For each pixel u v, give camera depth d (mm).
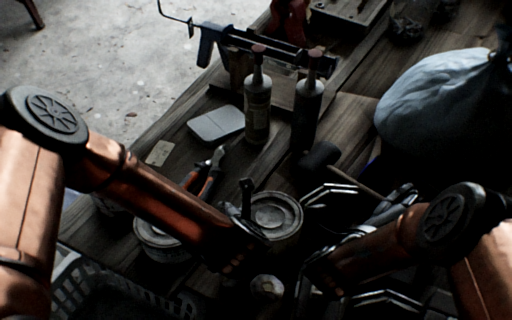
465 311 465
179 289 1085
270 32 1417
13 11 2518
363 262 703
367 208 1158
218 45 1253
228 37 1233
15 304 370
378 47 1414
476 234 505
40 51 2379
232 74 1262
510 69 1079
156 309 1745
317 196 1092
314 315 961
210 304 1764
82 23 2473
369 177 1200
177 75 2300
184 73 2306
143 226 1009
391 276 1037
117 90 2257
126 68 2323
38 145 532
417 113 1114
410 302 965
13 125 532
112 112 2194
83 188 622
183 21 1244
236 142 1253
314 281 804
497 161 1181
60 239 1122
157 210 659
